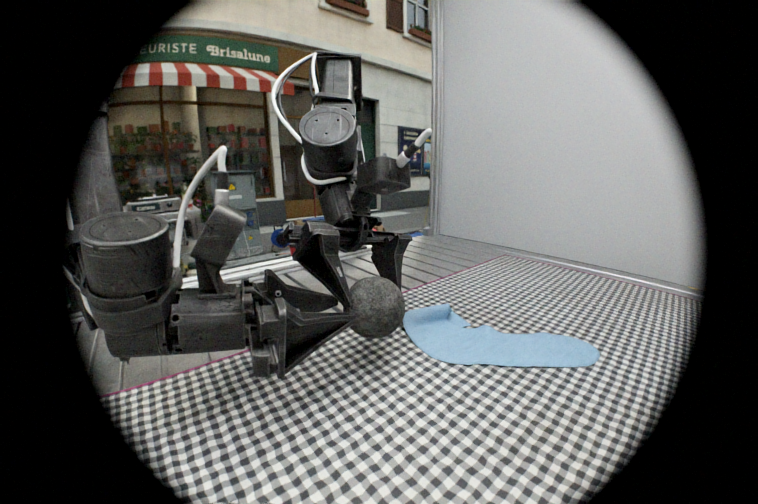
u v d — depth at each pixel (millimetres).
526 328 386
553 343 343
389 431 231
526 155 729
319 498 173
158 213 2022
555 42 601
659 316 391
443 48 840
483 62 758
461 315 428
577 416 232
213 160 217
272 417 243
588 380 276
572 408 242
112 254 154
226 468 190
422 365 317
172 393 263
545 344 341
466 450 210
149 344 191
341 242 324
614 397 247
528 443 211
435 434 227
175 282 213
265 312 211
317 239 280
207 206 4437
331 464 200
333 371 308
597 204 621
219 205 204
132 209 1874
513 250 789
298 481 185
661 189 511
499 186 808
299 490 178
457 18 781
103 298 162
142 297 177
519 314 427
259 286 294
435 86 876
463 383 286
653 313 402
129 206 1857
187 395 262
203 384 280
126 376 295
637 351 314
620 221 589
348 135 290
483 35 736
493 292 509
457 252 776
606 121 567
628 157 550
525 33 649
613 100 544
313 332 251
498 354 327
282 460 201
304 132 289
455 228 958
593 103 578
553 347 334
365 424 238
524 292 506
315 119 297
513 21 662
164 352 201
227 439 216
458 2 763
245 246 3444
